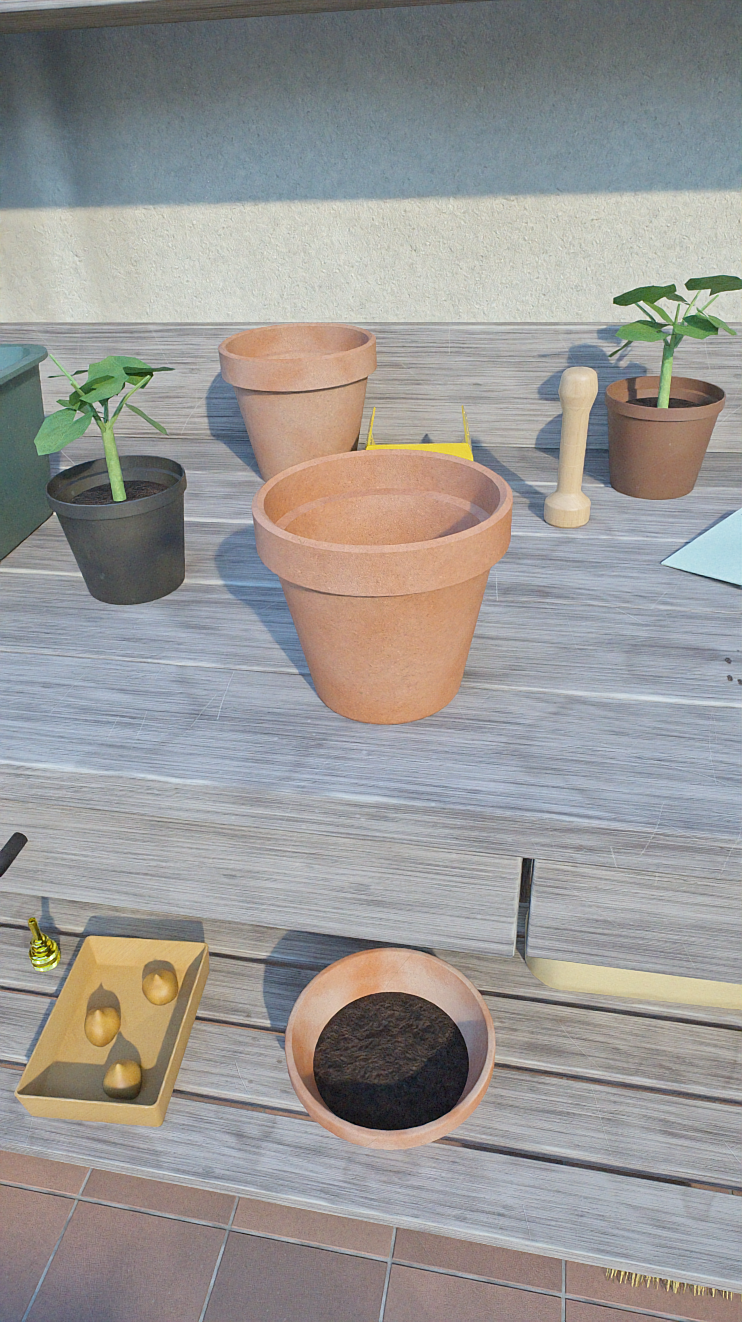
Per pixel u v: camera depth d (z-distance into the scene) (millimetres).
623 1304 974
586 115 703
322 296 821
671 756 438
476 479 467
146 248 828
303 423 708
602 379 772
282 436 719
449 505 483
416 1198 813
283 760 448
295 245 801
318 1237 1044
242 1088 910
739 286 648
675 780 422
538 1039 943
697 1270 754
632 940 482
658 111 693
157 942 1021
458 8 681
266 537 415
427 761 442
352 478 496
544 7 671
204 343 824
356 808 426
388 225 776
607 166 720
